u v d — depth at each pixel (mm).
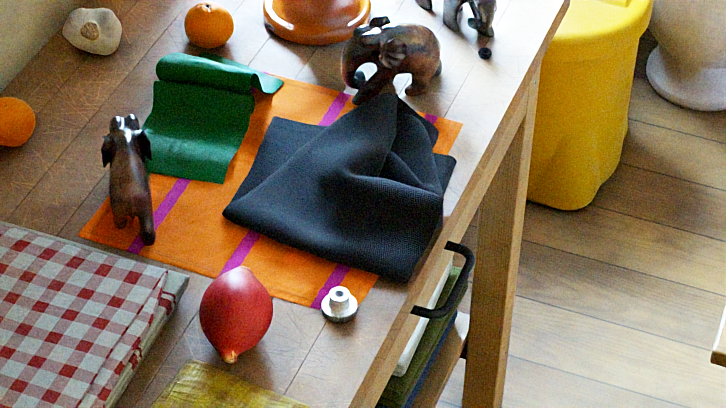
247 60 1847
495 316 2315
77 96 1793
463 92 1806
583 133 2772
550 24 1911
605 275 2748
